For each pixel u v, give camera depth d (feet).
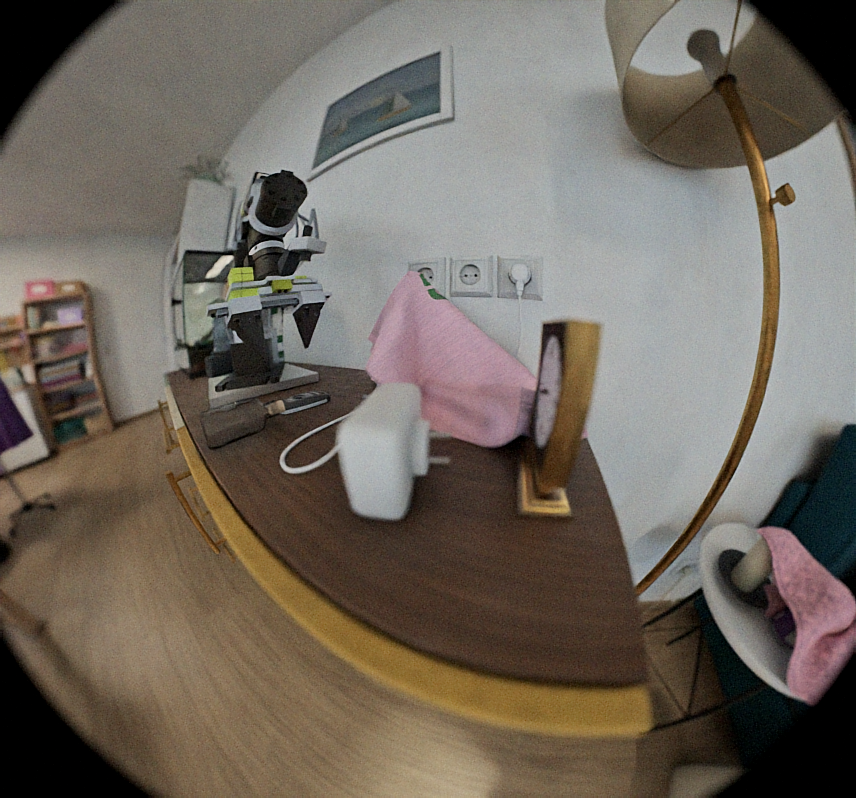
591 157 0.692
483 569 0.274
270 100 1.412
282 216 0.587
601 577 0.210
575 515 0.359
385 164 1.212
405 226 1.313
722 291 0.550
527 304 1.163
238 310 0.627
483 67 0.603
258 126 1.675
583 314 1.042
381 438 0.321
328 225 1.557
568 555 0.271
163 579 0.918
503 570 0.268
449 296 1.334
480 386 0.915
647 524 1.054
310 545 0.293
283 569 0.235
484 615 0.196
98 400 2.543
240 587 1.457
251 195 0.536
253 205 0.558
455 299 1.325
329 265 1.648
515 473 0.524
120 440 2.941
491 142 0.899
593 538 0.291
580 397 0.325
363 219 1.417
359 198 1.379
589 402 0.322
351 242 1.509
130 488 1.814
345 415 0.861
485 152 0.944
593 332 0.293
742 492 0.580
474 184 1.055
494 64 0.561
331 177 1.418
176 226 2.200
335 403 0.986
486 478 0.511
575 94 0.499
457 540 0.337
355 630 0.169
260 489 0.398
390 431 0.329
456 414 0.800
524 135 0.799
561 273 1.033
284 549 0.270
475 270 1.225
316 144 1.313
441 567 0.282
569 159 0.759
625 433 1.066
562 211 0.912
